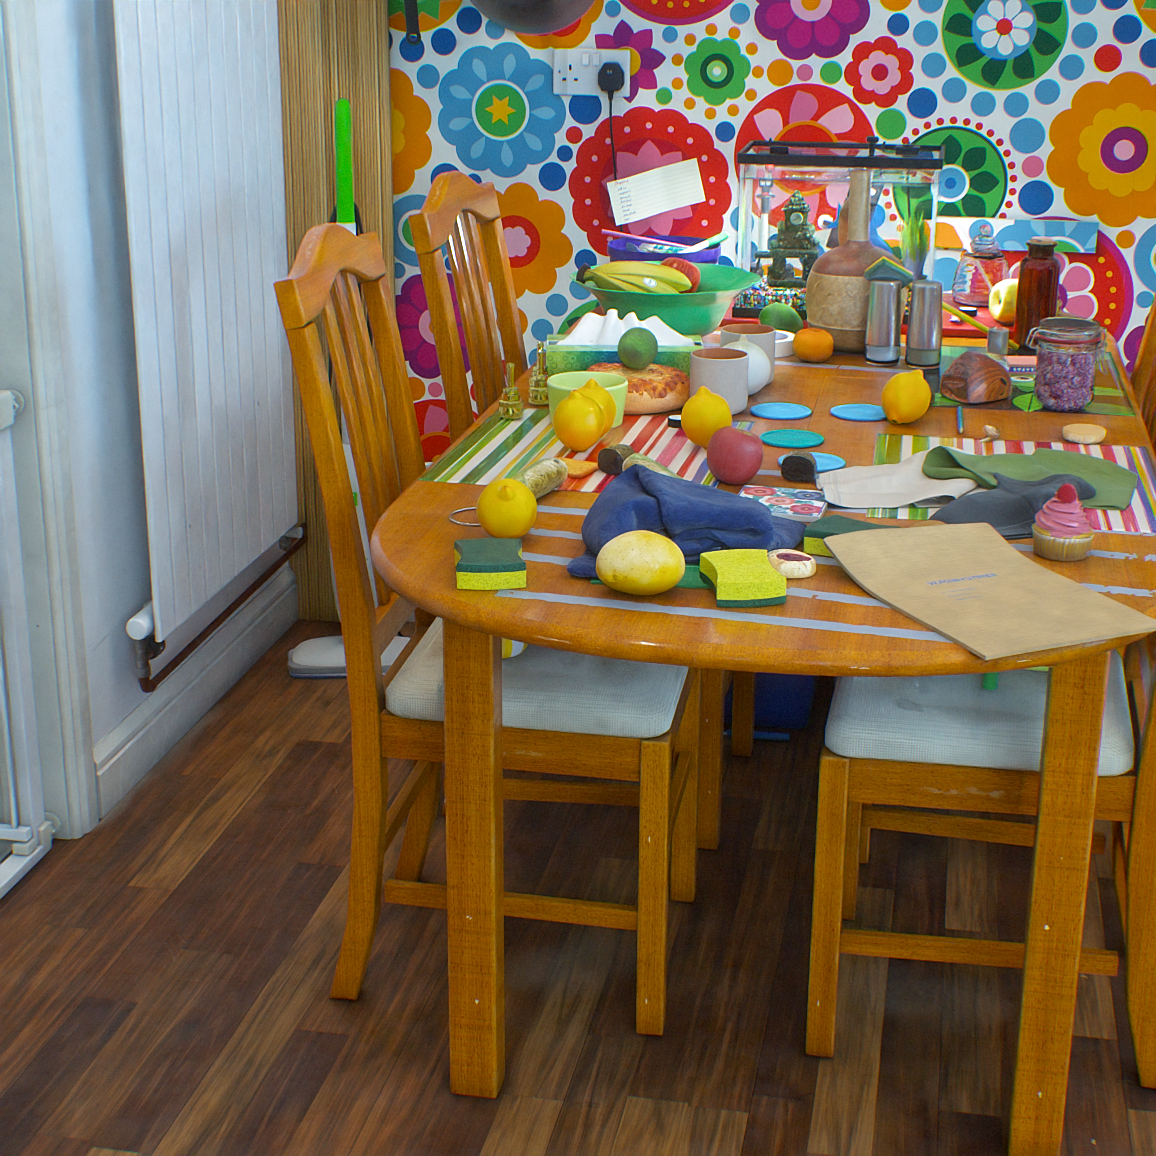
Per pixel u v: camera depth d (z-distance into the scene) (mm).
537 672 2505
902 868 3016
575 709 2434
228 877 2977
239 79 3378
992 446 2518
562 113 3699
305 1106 2401
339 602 2451
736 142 3653
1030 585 1975
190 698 3517
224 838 3104
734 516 2030
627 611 1908
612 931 2823
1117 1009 2624
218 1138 2336
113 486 3171
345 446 3683
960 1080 2461
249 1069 2478
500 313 3244
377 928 2828
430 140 3764
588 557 2035
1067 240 3576
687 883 2891
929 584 1972
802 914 2874
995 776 2355
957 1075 2472
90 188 3013
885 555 2016
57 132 2890
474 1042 2395
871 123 3594
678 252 3335
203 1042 2537
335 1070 2477
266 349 3600
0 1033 2554
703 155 3672
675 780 2726
